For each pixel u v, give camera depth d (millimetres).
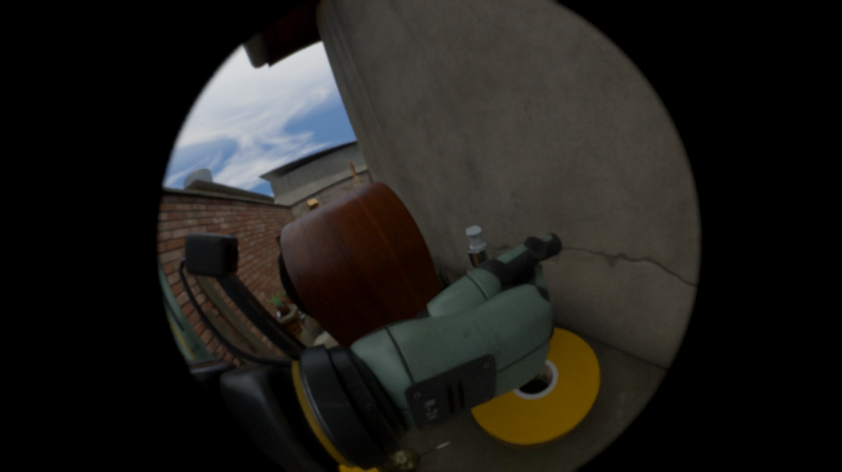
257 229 2060
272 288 1877
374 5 174
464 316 80
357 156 5956
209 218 1004
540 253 111
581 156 122
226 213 1337
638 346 110
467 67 162
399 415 58
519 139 170
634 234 103
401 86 285
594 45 52
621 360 121
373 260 131
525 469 75
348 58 399
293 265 113
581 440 74
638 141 70
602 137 96
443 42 158
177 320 156
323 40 507
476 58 145
